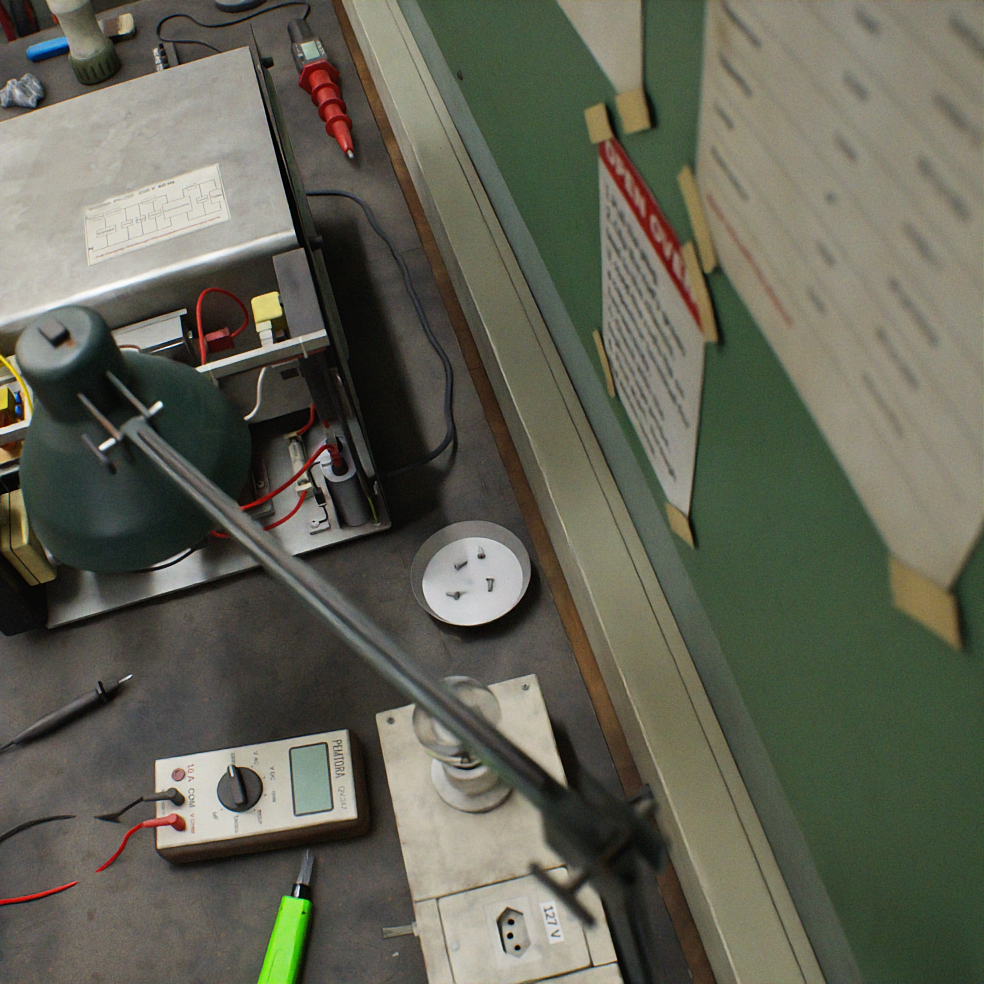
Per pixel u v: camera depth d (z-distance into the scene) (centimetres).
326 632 97.3
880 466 35.3
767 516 49.1
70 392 57.7
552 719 90.5
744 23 34.9
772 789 67.7
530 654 94.1
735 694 70.6
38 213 93.8
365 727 91.7
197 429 63.8
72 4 142.0
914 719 38.4
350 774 85.4
